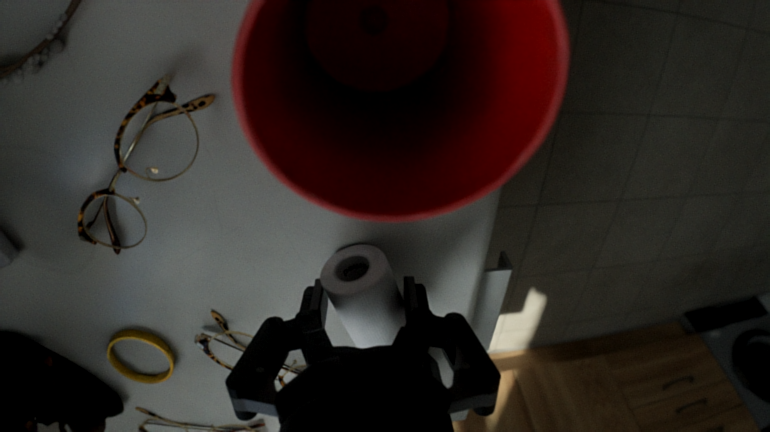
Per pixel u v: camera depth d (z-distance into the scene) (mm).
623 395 1593
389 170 180
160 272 290
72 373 339
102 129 224
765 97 1258
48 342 323
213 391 382
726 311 1929
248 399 201
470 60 194
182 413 403
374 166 181
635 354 1753
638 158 1349
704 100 1242
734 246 1721
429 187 171
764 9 1059
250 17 116
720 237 1663
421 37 212
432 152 184
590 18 1057
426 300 272
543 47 140
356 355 222
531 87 153
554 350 1868
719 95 1236
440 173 174
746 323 1852
